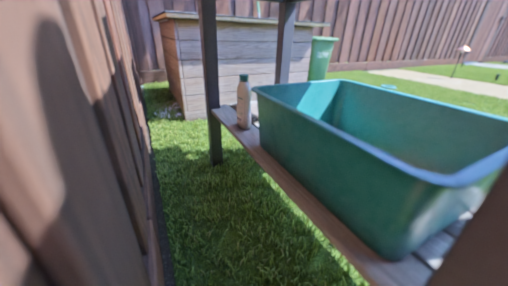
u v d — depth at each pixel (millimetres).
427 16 4101
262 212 741
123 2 1961
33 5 129
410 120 512
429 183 209
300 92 607
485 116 399
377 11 3490
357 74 3371
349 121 666
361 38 3569
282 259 589
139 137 792
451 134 446
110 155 320
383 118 570
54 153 117
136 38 2144
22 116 95
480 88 2812
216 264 559
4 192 92
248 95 635
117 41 681
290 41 897
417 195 233
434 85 2740
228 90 1483
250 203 757
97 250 149
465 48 3222
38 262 118
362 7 3294
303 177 427
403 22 3857
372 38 3664
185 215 717
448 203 261
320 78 2817
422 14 4011
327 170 355
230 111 840
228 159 1040
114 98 389
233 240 638
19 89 97
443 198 234
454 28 4694
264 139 548
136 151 601
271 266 567
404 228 260
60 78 147
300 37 1575
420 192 229
